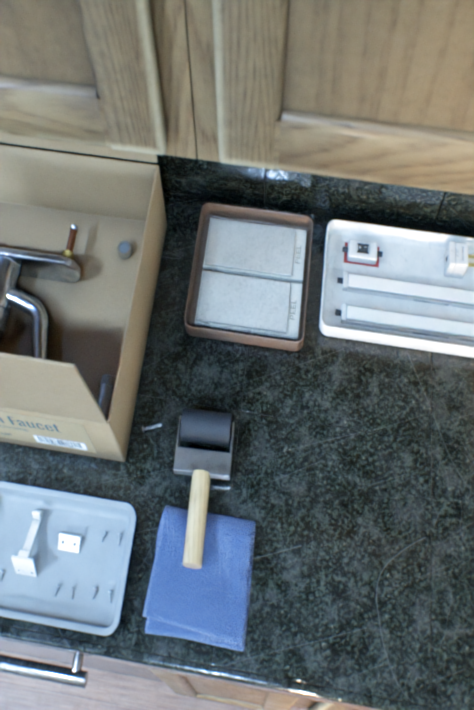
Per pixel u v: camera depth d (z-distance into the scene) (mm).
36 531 960
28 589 944
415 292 1097
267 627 923
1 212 1184
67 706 1731
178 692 1539
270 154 595
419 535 966
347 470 1004
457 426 1026
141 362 1064
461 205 1098
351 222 1132
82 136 615
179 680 1245
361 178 601
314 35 501
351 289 1105
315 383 1057
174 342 1088
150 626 921
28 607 935
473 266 1112
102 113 588
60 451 1023
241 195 1165
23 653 1615
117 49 530
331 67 521
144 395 1055
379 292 1102
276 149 589
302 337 1054
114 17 507
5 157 1096
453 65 503
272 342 1061
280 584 944
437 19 475
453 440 1018
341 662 905
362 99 541
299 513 981
